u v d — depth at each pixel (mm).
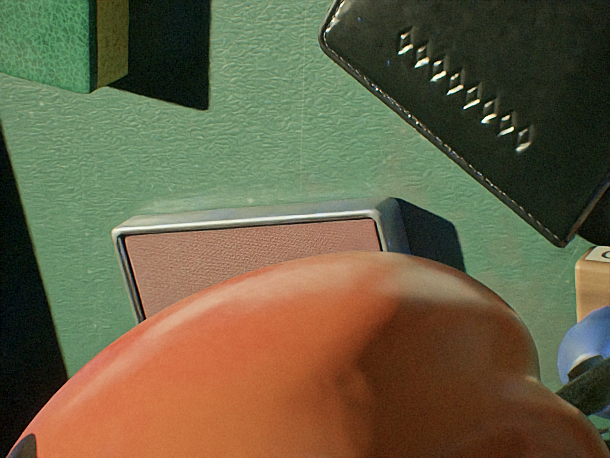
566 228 474
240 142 537
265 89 525
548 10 453
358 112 510
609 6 442
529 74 462
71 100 567
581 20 448
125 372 151
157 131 553
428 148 502
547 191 473
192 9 528
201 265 548
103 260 586
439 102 482
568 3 448
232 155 541
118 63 541
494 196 497
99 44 528
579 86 455
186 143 548
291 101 521
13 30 537
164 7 533
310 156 525
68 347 610
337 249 518
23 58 539
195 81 537
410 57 482
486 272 508
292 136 526
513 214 496
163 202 562
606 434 507
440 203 507
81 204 582
